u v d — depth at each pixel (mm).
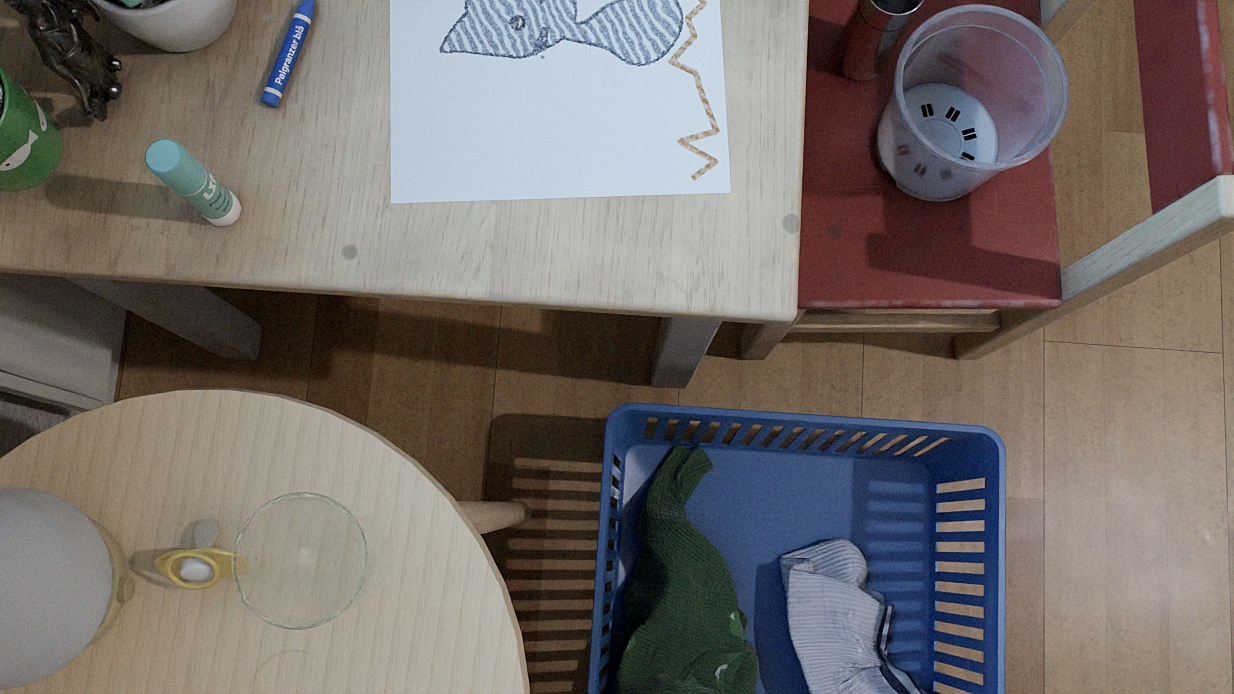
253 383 1181
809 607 1108
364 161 685
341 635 655
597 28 703
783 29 706
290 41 686
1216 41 714
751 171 690
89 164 680
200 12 649
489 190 683
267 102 682
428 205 681
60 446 670
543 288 674
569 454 1176
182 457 671
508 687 653
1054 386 1201
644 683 1069
